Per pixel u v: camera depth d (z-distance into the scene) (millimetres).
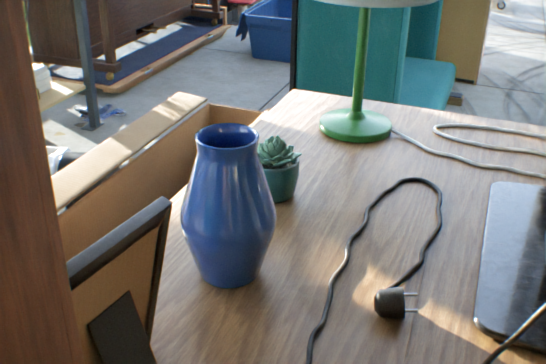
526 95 3677
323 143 1203
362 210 981
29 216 325
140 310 634
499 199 996
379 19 2315
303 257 864
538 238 896
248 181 731
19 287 322
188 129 1521
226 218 730
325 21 2390
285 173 964
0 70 286
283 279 818
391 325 743
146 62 3811
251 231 742
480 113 3395
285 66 4045
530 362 693
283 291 796
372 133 1210
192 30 4514
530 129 1294
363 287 807
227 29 4851
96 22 3587
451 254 879
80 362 404
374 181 1069
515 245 879
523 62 4279
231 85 3692
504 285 795
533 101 3589
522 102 3569
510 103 3548
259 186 745
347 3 1027
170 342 708
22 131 310
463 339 724
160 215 577
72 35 3419
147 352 604
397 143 1212
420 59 3590
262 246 768
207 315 751
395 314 738
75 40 3427
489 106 3495
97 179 1202
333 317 754
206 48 4376
